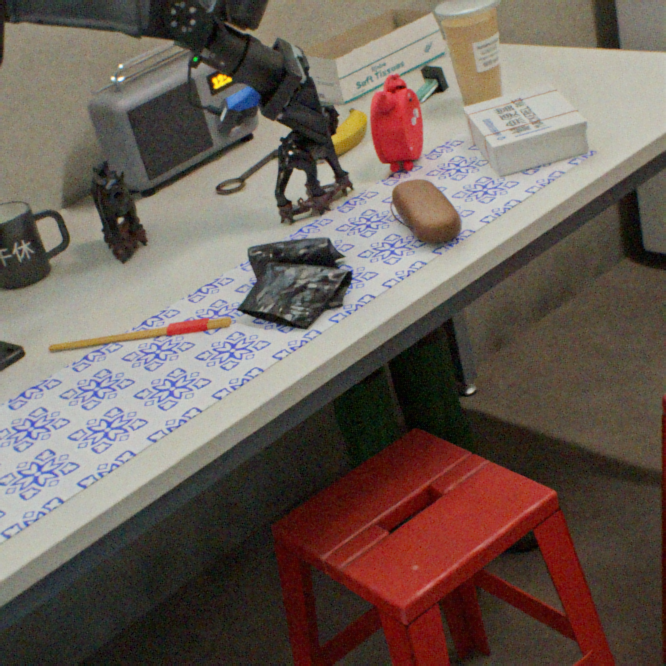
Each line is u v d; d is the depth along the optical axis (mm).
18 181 1919
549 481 2325
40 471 1306
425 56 2165
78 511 1228
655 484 2251
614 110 1792
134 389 1410
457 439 2211
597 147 1695
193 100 1933
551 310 2854
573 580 1611
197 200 1873
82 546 1212
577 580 1616
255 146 2018
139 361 1466
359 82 2092
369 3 2299
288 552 1626
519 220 1559
